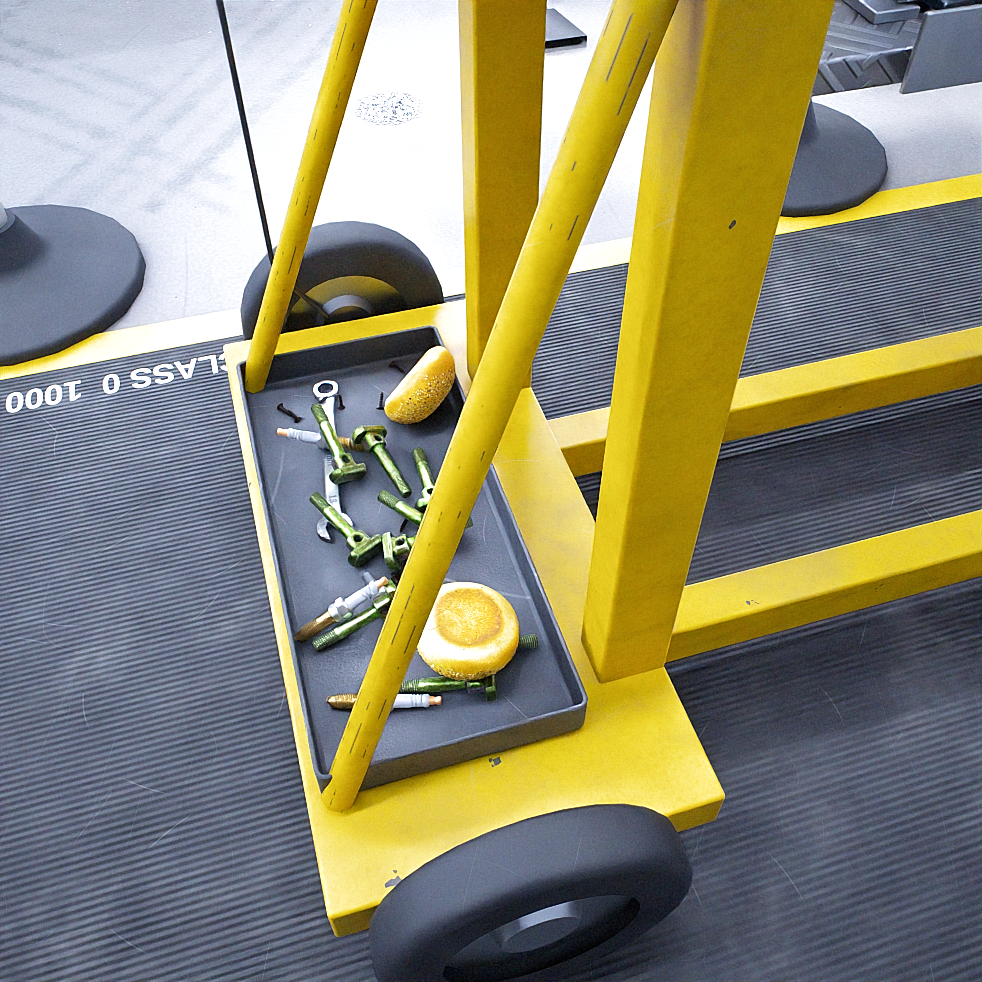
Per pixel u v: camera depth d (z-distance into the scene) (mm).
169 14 1646
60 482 953
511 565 742
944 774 758
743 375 1057
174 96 1463
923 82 411
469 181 722
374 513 775
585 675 684
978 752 770
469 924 517
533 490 797
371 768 605
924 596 868
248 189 1299
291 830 728
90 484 952
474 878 516
